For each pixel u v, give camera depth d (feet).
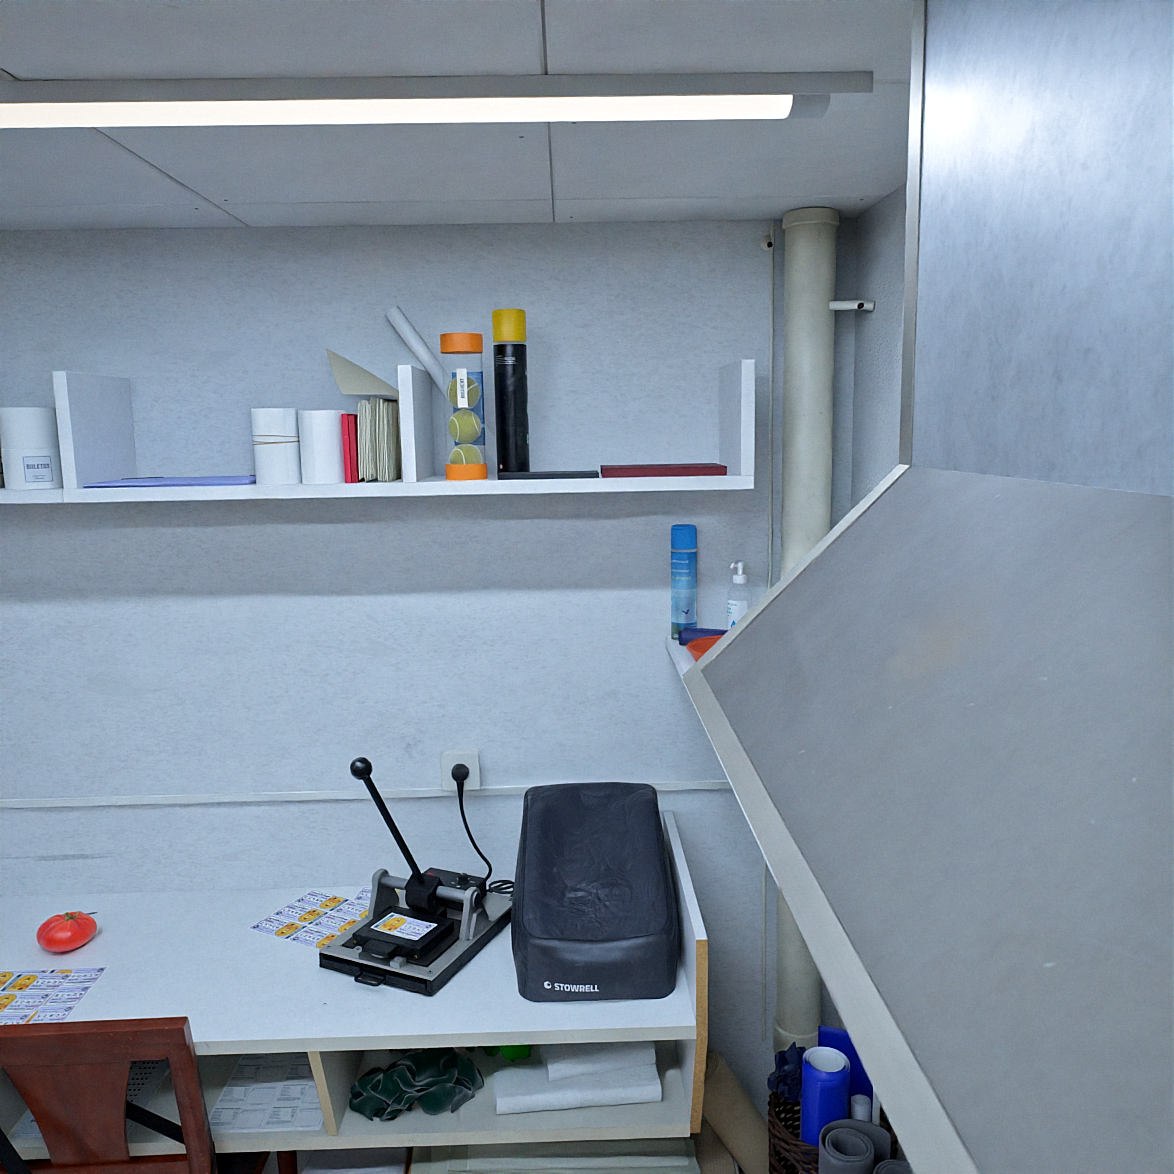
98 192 5.592
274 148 4.790
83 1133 5.549
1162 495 1.598
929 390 2.609
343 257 6.669
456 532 6.981
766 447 6.942
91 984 6.111
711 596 7.100
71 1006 5.880
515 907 6.098
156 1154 5.950
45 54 3.558
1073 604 1.558
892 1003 1.195
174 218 6.303
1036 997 1.034
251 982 6.105
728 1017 7.624
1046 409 1.978
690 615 6.892
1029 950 1.090
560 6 3.233
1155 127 1.597
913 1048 1.114
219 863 7.324
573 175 5.411
